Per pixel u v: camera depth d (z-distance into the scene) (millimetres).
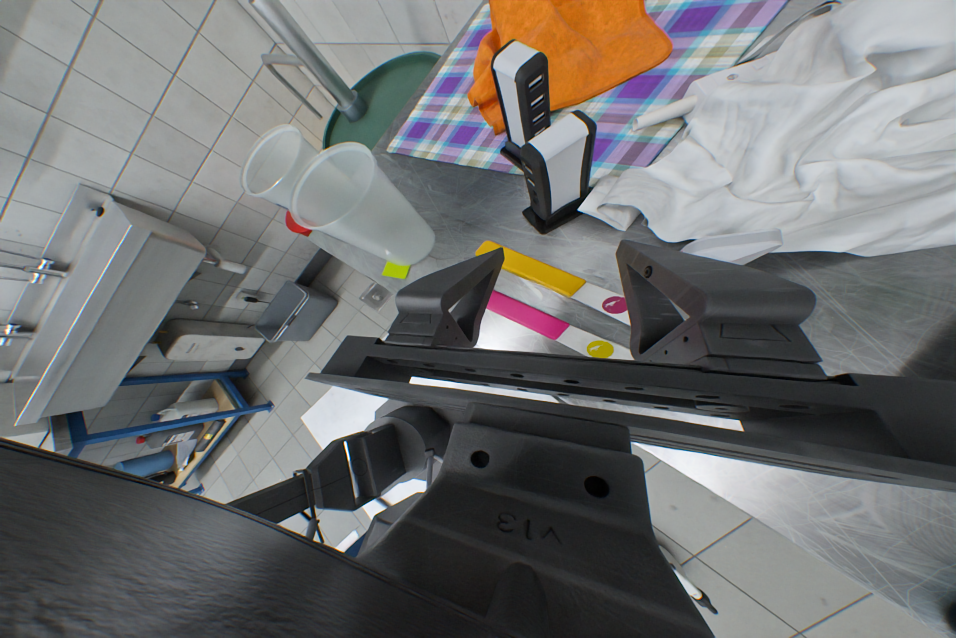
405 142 321
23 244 868
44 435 995
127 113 821
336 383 69
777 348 52
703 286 60
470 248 263
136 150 884
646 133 211
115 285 823
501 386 91
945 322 139
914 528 133
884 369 145
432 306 82
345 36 711
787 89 138
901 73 120
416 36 595
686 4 214
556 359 67
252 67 923
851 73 125
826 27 131
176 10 754
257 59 917
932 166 123
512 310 221
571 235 225
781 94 140
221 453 1847
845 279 156
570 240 225
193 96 883
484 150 272
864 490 141
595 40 238
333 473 264
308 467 266
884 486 138
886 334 146
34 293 954
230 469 1778
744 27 195
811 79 138
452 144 291
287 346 1741
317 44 807
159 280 901
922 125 128
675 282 69
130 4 705
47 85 708
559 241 228
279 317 1589
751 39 192
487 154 270
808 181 149
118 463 1607
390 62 554
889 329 146
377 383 58
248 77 933
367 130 566
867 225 126
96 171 860
